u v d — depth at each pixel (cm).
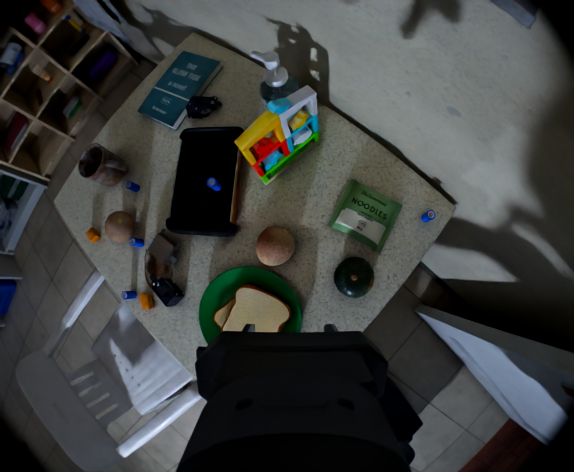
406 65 34.3
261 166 55.4
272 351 16.8
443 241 78.7
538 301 53.6
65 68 120.6
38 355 74.5
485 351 64.1
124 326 94.6
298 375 10.6
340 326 54.9
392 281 54.7
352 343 17.0
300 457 6.1
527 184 32.8
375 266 55.5
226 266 59.2
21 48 89.5
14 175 126.6
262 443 6.8
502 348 49.6
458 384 113.6
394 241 55.6
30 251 154.8
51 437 137.1
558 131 21.4
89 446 63.9
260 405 8.7
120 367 93.0
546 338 62.5
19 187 144.6
